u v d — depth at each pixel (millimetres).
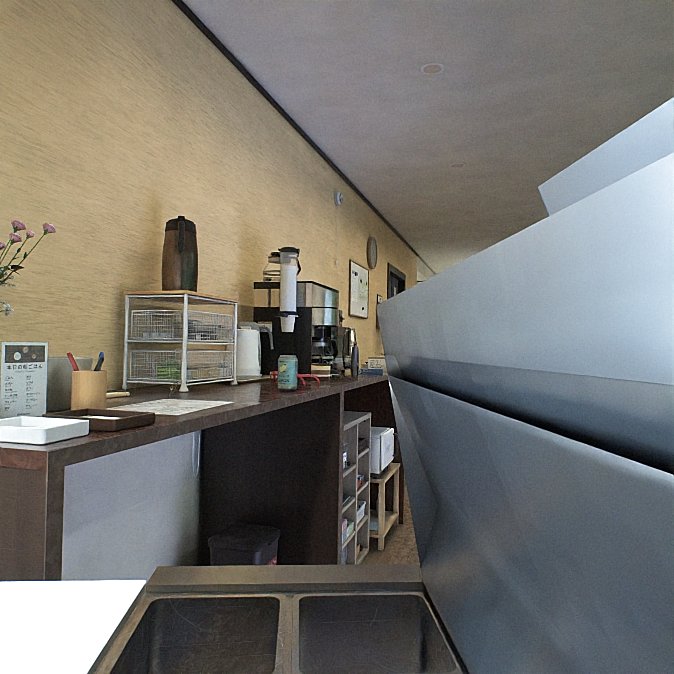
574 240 199
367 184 4696
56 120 1630
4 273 1287
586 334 201
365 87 2932
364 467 3178
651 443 203
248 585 688
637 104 3079
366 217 5248
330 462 2241
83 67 1731
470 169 4254
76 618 622
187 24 2290
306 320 2640
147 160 2044
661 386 184
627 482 192
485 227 6299
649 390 192
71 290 1693
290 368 1883
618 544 218
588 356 203
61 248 1653
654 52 2539
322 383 2321
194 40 2342
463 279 333
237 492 2352
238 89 2729
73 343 1703
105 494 1846
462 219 5924
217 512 2375
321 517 2245
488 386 369
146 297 1998
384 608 677
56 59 1628
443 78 2819
